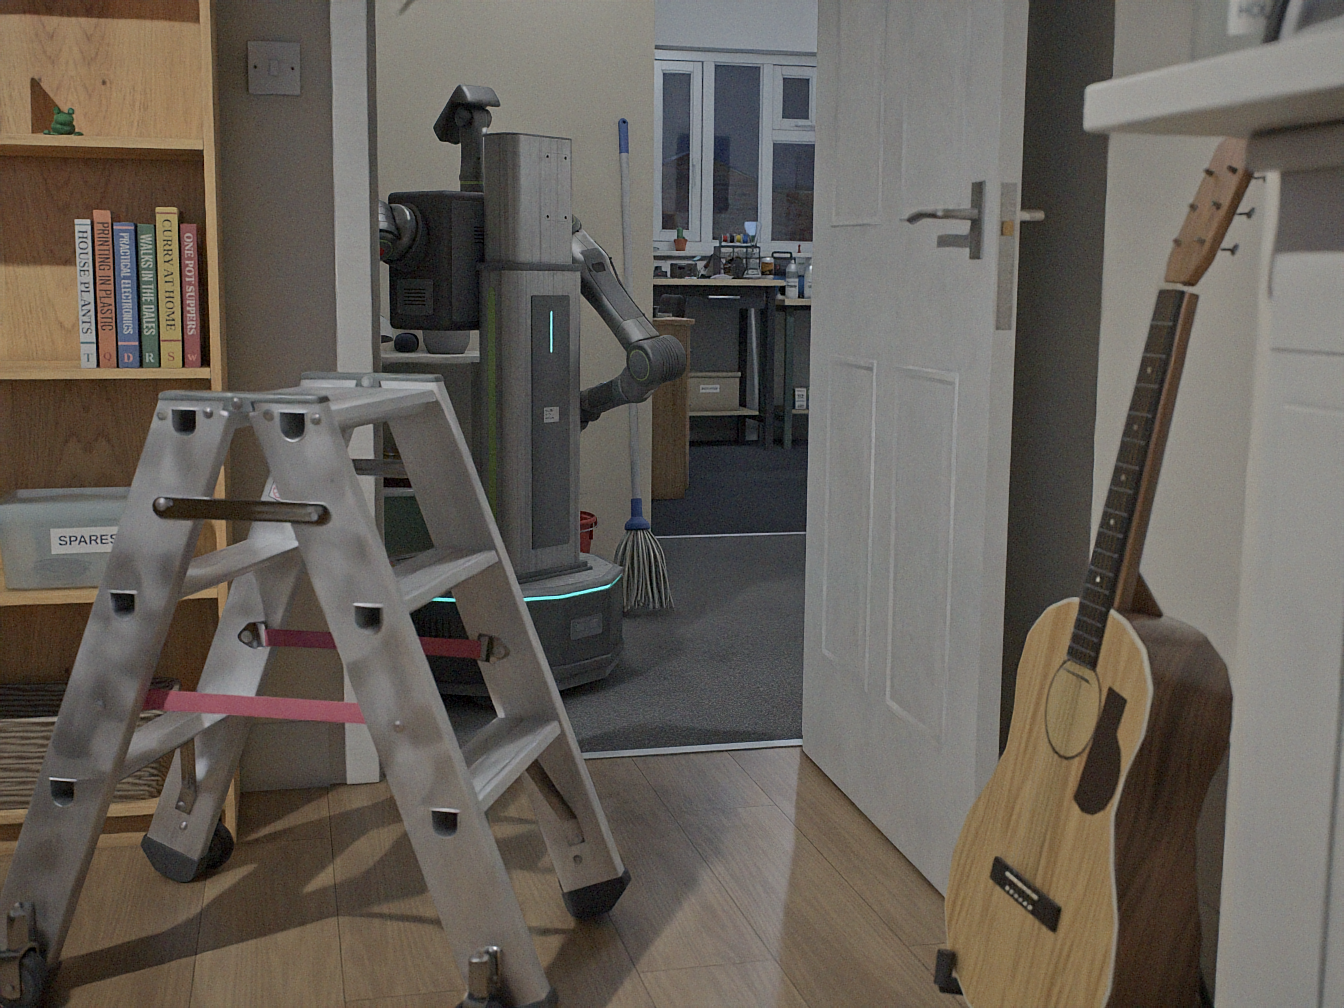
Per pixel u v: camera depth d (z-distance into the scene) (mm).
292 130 2663
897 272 2466
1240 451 1924
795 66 8832
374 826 2619
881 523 2563
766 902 2317
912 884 2391
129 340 2402
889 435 2517
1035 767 1719
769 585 4702
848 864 2470
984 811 1832
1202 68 1053
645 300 4425
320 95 2666
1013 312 2116
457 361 4027
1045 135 2395
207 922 2226
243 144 2648
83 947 2140
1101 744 1621
